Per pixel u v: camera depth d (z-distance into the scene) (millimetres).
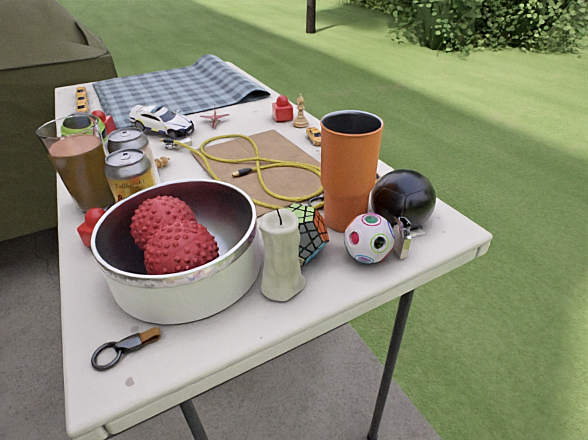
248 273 476
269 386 1151
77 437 360
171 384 390
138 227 480
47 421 1069
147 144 615
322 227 516
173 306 427
